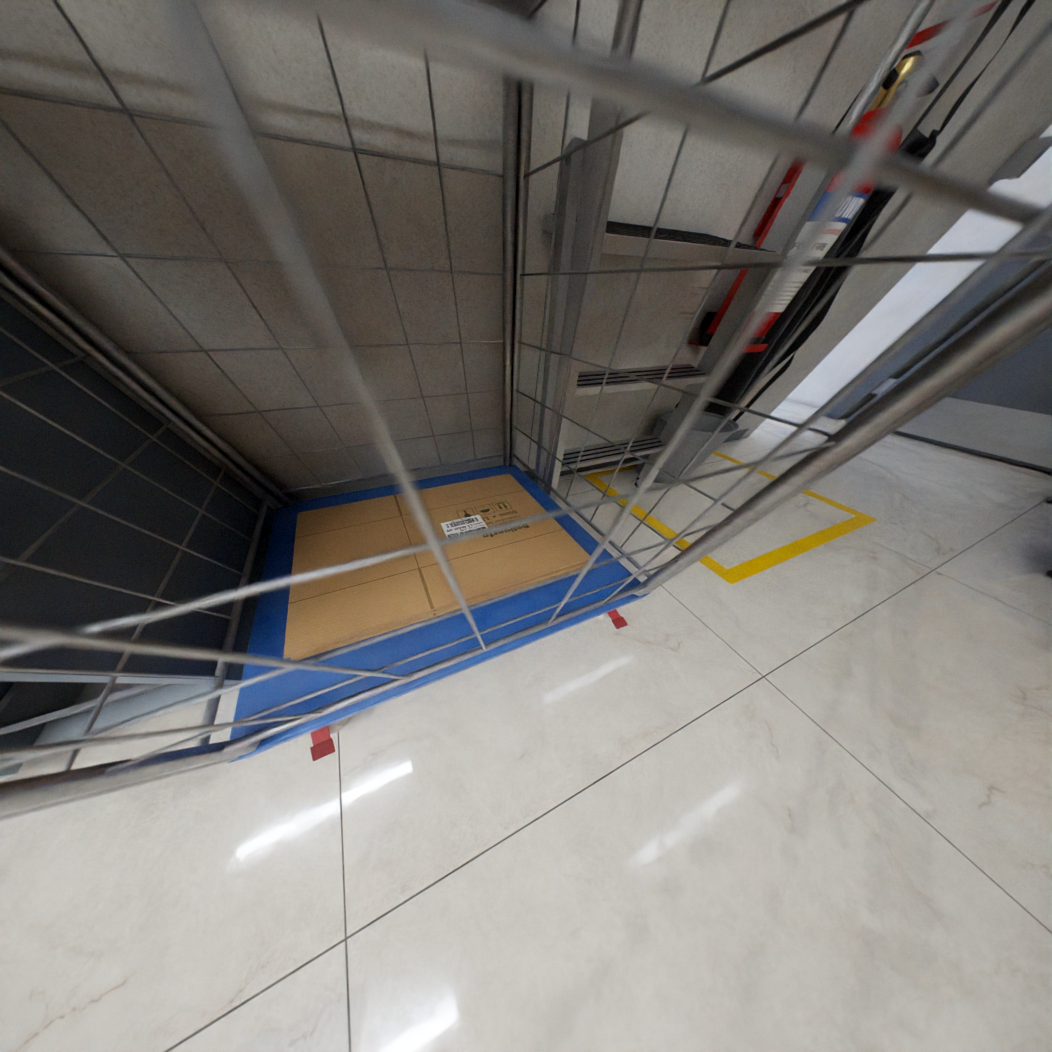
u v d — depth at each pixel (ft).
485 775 1.399
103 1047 0.883
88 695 1.402
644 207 1.656
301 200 1.198
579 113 1.280
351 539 1.841
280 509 2.242
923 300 4.647
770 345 2.750
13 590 0.821
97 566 1.042
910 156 1.877
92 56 0.788
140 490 1.335
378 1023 0.923
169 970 0.984
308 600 1.480
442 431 2.432
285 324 1.500
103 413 1.323
